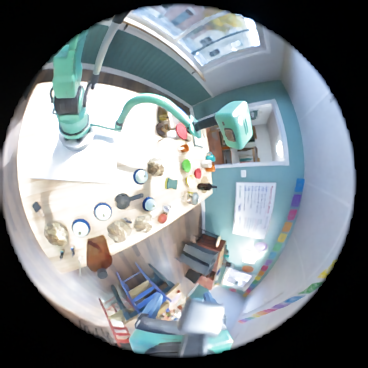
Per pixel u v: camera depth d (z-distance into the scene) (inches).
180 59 28.90
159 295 2.90
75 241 7.85
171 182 22.95
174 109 7.50
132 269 42.20
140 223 16.31
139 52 19.55
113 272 32.69
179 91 61.94
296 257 20.43
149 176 19.54
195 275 82.05
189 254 75.41
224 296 77.96
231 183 79.63
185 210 28.99
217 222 95.81
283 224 46.73
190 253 69.21
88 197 10.69
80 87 2.76
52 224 5.24
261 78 30.54
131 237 15.78
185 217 84.16
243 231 74.89
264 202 59.60
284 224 46.01
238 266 78.84
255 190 64.54
